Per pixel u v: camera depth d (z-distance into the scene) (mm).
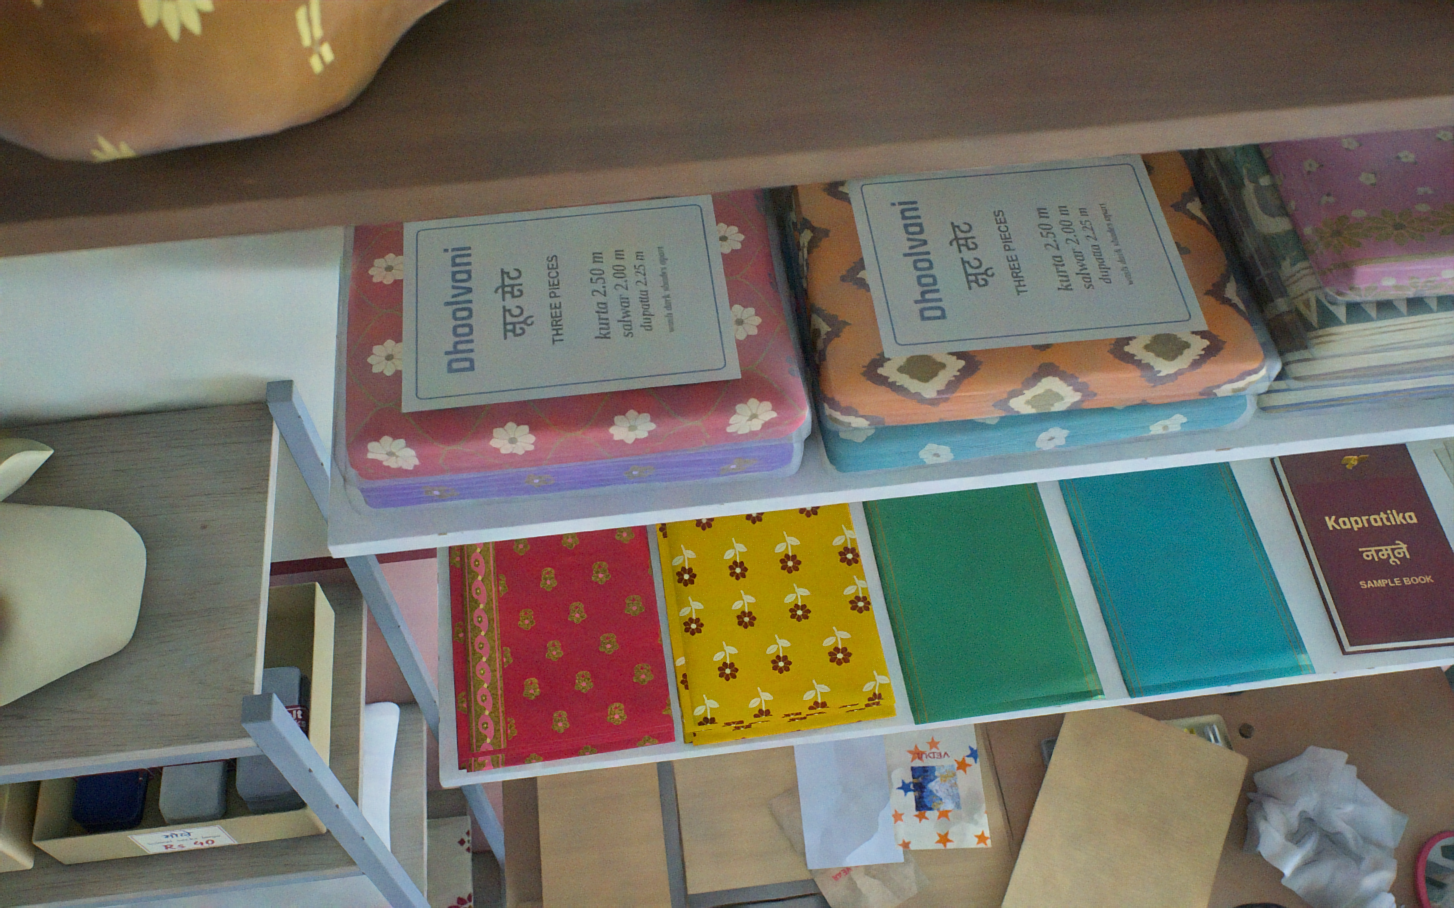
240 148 593
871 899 1757
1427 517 1441
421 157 589
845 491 965
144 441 1203
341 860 1354
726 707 1328
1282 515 1463
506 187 586
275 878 1352
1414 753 1885
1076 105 608
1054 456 980
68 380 1179
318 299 1132
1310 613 1397
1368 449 1490
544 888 1767
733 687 1340
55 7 517
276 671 1400
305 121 592
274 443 1209
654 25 638
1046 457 980
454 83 616
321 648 1429
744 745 1318
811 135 597
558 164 587
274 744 1064
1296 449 996
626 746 1308
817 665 1353
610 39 633
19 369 1158
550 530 958
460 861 2060
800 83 616
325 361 1202
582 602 1391
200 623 1103
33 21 527
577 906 1754
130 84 535
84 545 1053
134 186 580
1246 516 1459
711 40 632
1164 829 1816
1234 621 1388
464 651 1360
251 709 1030
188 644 1093
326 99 587
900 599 1402
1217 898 1774
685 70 621
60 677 1077
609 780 1848
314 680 1386
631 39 633
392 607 1554
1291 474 1472
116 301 1102
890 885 1768
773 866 1783
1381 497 1455
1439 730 1904
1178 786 1838
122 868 1349
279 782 1334
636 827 1812
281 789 1333
